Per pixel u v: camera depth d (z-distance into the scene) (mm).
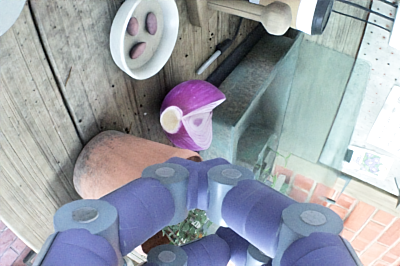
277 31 269
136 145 237
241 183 120
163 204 114
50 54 182
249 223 108
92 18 200
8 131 174
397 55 497
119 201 104
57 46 184
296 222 95
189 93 289
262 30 508
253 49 486
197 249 149
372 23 470
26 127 187
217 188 122
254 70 450
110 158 229
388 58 513
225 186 120
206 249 151
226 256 153
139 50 242
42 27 168
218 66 415
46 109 197
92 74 223
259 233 104
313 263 78
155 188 115
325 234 88
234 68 457
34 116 190
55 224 89
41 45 174
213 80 412
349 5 482
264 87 414
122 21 207
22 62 165
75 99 218
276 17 260
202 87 297
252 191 114
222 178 124
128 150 232
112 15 216
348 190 792
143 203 109
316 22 369
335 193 908
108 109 256
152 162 219
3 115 167
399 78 524
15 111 174
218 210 125
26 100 179
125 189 112
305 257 82
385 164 677
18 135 183
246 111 381
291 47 472
